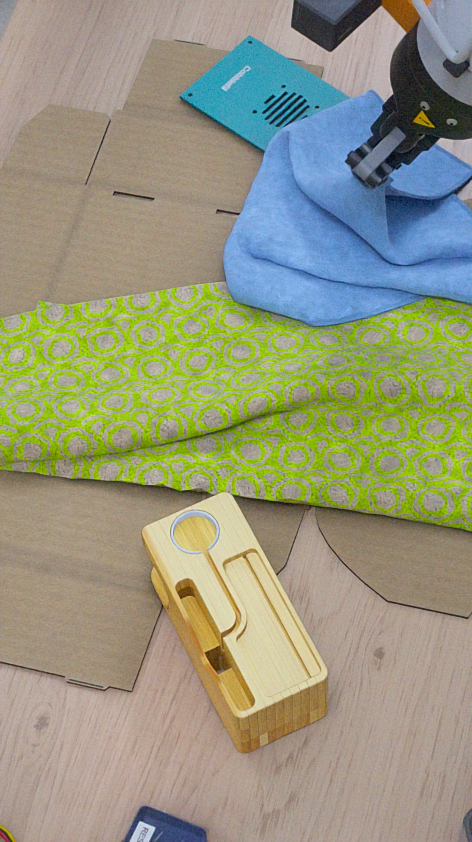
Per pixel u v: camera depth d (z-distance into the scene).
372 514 1.151
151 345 1.215
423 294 1.223
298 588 1.129
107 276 1.257
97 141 1.321
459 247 1.228
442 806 1.052
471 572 1.127
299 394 1.165
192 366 1.204
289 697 1.029
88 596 1.129
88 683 1.098
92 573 1.137
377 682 1.094
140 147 1.316
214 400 1.172
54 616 1.123
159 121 1.329
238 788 1.063
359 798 1.057
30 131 1.329
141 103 1.339
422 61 1.026
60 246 1.272
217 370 1.199
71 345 1.218
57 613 1.123
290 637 1.051
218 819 1.053
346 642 1.109
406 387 1.171
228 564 1.076
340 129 1.303
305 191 1.249
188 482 1.156
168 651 1.110
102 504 1.163
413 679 1.094
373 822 1.049
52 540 1.150
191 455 1.168
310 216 1.267
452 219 1.266
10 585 1.135
